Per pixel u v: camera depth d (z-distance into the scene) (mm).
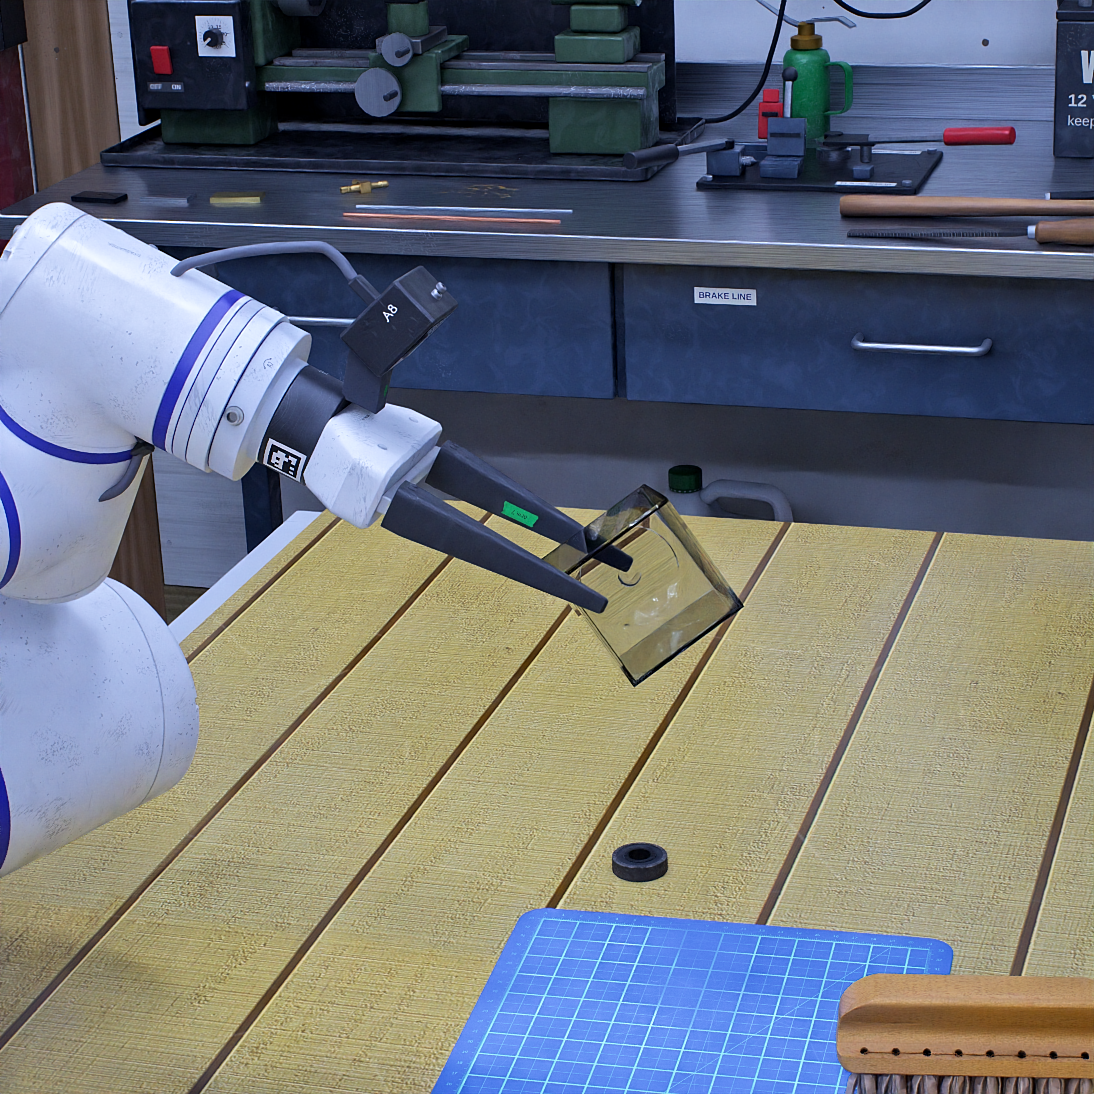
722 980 1741
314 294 3056
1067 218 2892
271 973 1778
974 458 3610
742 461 3711
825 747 2078
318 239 2999
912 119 3419
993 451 3599
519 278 2974
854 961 1758
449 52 3298
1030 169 3123
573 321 2973
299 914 1854
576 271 2951
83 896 1892
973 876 1868
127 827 1993
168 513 4016
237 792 2043
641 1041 1674
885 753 2063
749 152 3186
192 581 4047
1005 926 1799
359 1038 1695
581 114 3260
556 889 1874
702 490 3470
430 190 3142
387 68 3274
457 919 1838
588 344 2978
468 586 2434
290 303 3069
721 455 3718
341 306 3051
